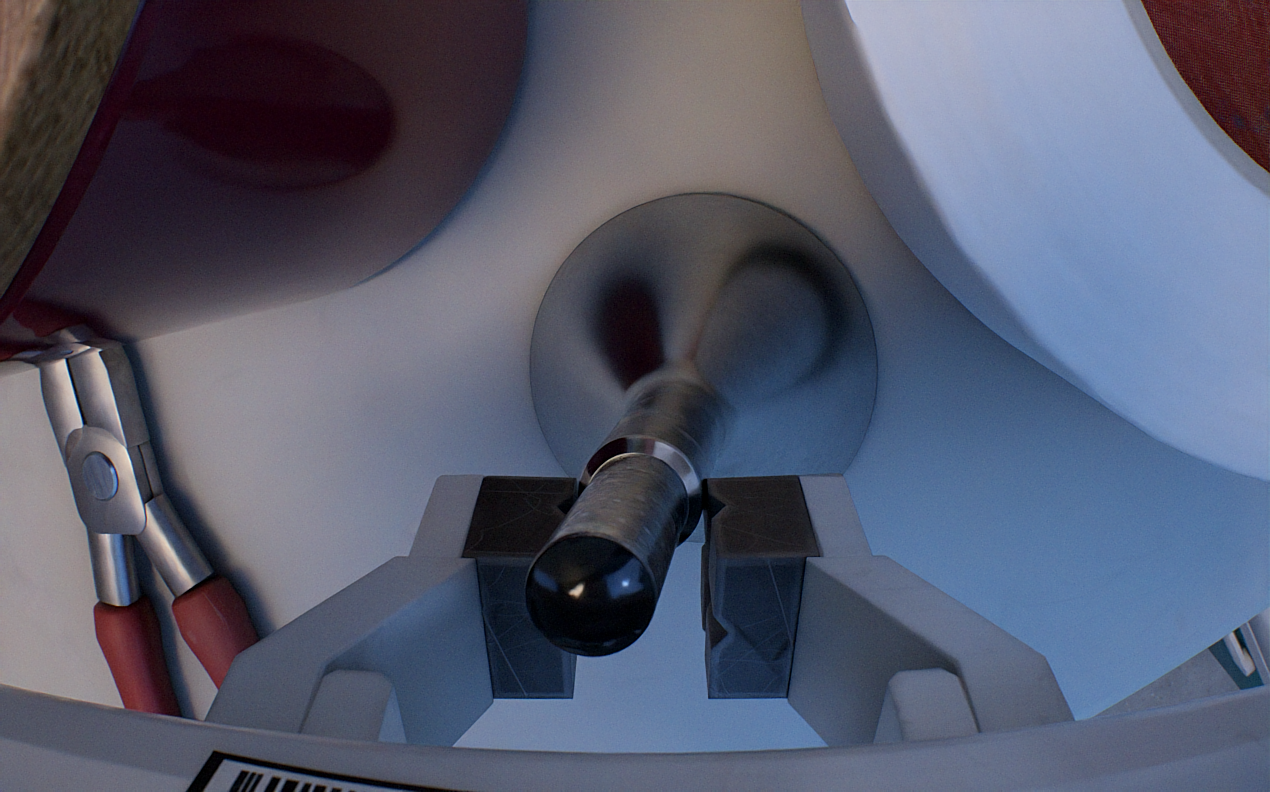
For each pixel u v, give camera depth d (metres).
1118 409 0.104
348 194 0.119
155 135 0.070
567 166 0.168
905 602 0.073
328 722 0.060
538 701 0.189
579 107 0.166
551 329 0.162
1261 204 0.096
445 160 0.144
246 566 0.196
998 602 0.169
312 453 0.188
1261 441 0.102
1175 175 0.098
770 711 0.181
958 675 0.064
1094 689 0.168
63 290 0.074
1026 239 0.102
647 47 0.162
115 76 0.061
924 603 0.073
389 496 0.186
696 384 0.123
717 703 0.182
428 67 0.119
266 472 0.191
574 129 0.167
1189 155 0.097
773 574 0.082
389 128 0.117
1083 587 0.165
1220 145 0.096
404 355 0.180
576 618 0.066
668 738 0.186
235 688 0.063
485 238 0.173
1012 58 0.098
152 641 0.196
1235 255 0.098
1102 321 0.103
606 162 0.167
